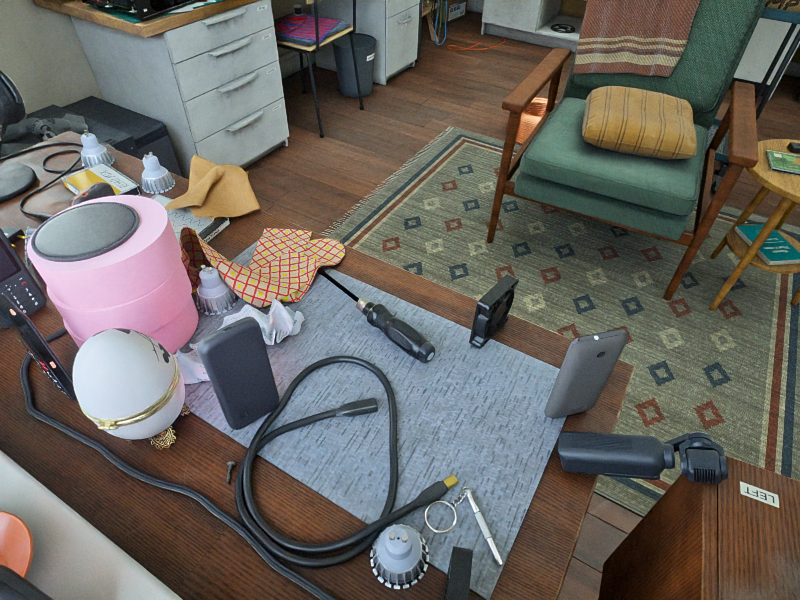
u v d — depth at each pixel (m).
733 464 0.463
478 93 3.229
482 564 0.440
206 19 1.961
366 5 3.013
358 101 3.091
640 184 1.707
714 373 1.682
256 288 0.638
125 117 2.028
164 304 0.542
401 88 3.248
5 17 1.930
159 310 0.540
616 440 0.480
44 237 0.506
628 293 1.944
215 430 0.526
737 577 0.395
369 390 0.564
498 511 0.473
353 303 0.660
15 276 0.596
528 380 0.581
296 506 0.473
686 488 0.484
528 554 0.449
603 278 2.001
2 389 0.554
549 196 1.889
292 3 3.146
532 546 0.454
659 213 1.759
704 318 1.861
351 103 3.068
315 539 0.453
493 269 2.019
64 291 0.494
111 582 0.370
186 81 1.988
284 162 2.559
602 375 0.500
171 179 0.842
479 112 3.035
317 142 2.716
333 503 0.476
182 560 0.437
